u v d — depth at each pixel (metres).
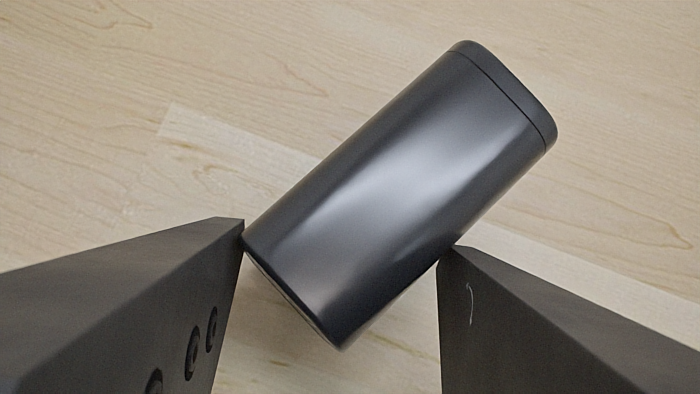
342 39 0.184
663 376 0.053
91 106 0.171
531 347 0.073
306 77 0.180
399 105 0.119
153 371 0.067
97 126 0.170
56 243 0.163
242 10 0.182
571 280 0.178
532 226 0.180
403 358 0.169
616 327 0.070
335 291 0.109
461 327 0.109
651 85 0.194
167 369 0.074
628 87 0.192
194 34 0.179
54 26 0.174
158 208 0.168
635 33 0.196
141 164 0.170
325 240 0.111
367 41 0.185
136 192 0.168
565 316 0.073
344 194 0.113
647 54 0.195
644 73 0.194
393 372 0.167
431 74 0.122
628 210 0.185
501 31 0.191
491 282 0.094
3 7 0.173
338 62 0.182
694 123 0.193
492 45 0.189
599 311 0.079
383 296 0.112
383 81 0.183
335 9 0.185
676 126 0.192
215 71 0.177
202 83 0.176
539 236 0.180
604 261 0.181
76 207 0.166
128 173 0.169
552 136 0.122
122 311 0.054
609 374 0.054
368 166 0.114
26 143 0.167
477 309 0.100
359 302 0.110
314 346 0.166
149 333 0.064
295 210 0.112
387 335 0.169
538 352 0.071
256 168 0.174
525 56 0.190
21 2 0.174
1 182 0.164
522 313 0.078
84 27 0.175
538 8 0.194
